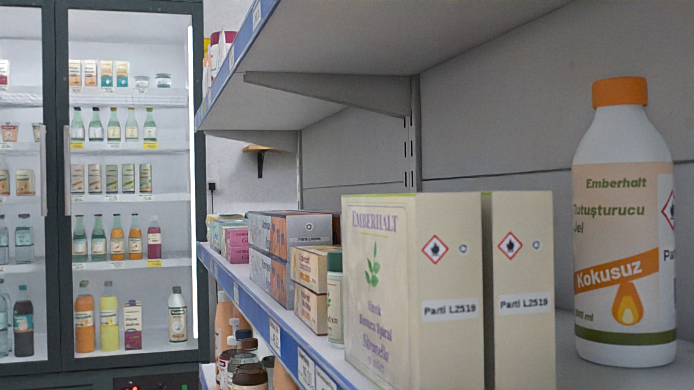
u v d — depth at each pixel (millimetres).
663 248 474
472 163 937
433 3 699
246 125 1850
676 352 518
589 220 488
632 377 452
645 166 470
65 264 2783
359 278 478
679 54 564
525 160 803
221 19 3616
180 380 2911
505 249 394
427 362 377
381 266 432
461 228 383
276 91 1265
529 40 789
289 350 623
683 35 559
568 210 721
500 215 393
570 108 714
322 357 511
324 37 841
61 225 2780
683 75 560
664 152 479
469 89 942
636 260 471
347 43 877
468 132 947
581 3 692
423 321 377
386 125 1278
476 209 386
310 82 1081
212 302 3594
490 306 395
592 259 487
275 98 1354
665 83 580
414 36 845
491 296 394
